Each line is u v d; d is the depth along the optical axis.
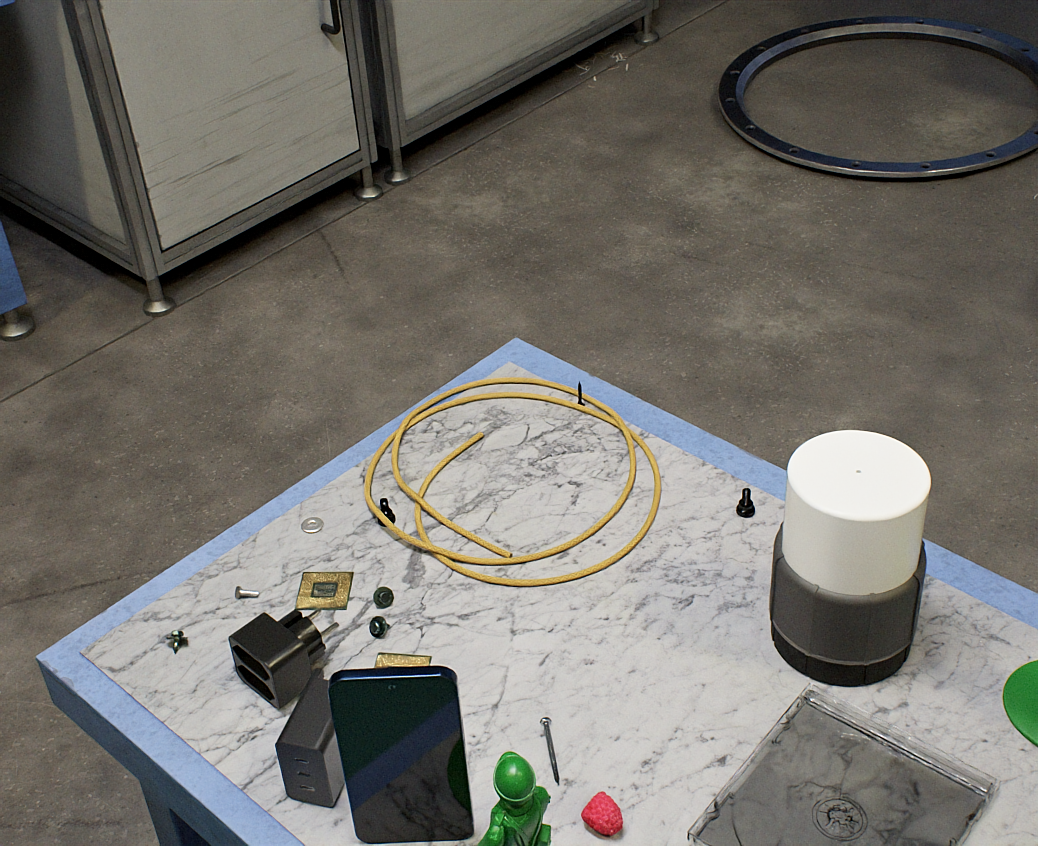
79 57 2.491
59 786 1.947
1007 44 3.366
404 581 1.065
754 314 2.678
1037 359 2.521
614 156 3.166
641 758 0.930
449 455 1.165
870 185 3.000
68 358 2.705
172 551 2.283
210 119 2.697
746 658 0.989
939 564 1.048
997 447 2.352
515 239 2.932
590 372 2.574
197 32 2.603
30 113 2.771
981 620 1.004
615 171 3.116
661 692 0.970
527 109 3.361
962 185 2.974
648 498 1.118
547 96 3.404
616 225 2.948
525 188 3.086
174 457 2.462
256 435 2.494
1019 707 0.941
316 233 2.997
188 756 0.956
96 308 2.828
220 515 2.341
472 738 0.950
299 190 2.935
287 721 0.900
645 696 0.968
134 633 1.043
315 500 1.141
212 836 0.946
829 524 0.888
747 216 2.941
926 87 3.306
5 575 2.266
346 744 0.835
